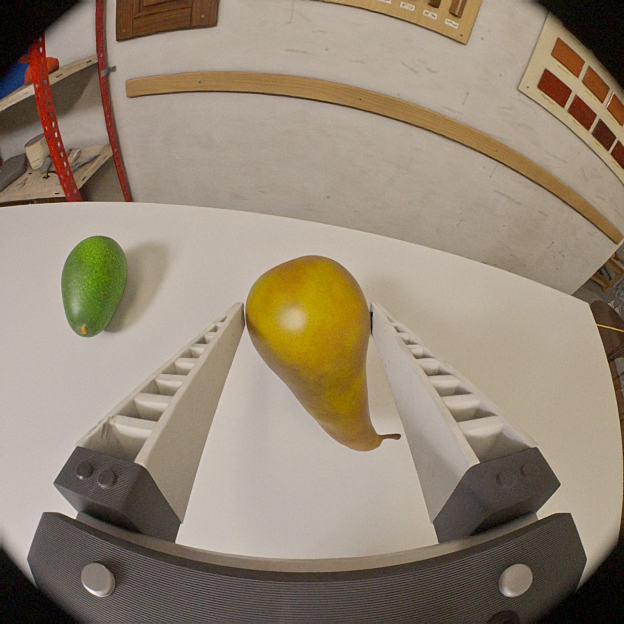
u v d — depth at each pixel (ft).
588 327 1.169
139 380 0.701
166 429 0.186
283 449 0.679
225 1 1.394
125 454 0.194
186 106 2.424
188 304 0.851
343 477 0.660
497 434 0.186
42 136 2.071
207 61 1.981
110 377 0.684
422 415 0.237
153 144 2.815
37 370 0.625
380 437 0.580
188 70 2.046
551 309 1.154
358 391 0.459
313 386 0.427
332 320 0.387
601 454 0.737
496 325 1.014
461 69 1.789
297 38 1.799
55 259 0.847
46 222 0.939
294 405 0.746
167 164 3.087
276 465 0.655
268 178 3.277
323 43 1.833
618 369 1.555
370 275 1.028
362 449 0.544
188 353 0.307
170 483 0.176
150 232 0.982
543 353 0.987
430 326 0.953
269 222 1.092
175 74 2.030
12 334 0.651
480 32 1.353
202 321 0.830
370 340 0.887
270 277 0.416
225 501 0.583
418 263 1.108
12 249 0.827
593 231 2.869
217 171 3.204
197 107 2.449
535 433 0.781
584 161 2.057
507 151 2.373
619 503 0.566
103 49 1.512
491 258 3.908
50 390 0.609
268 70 2.112
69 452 0.538
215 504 0.574
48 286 0.782
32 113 1.912
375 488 0.652
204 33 1.692
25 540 0.316
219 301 0.875
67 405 0.605
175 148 2.893
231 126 2.678
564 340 1.059
